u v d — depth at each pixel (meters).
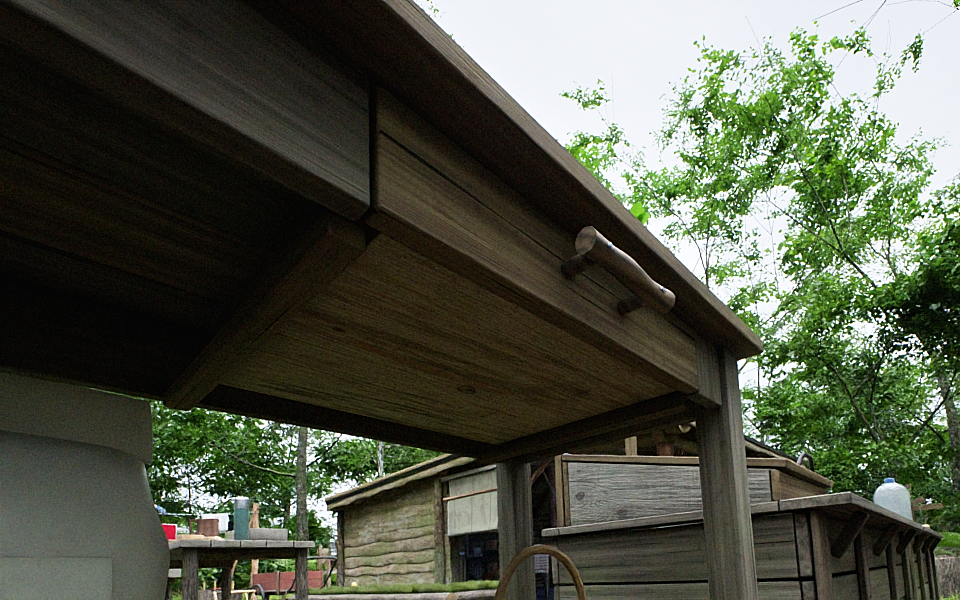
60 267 0.535
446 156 0.389
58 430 0.413
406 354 0.569
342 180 0.320
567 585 1.468
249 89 0.281
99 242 0.500
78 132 0.380
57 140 0.386
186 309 0.628
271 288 0.400
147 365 0.634
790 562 1.037
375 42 0.326
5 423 0.389
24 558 0.344
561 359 0.603
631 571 1.292
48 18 0.219
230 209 0.465
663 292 0.539
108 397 0.450
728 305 47.246
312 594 5.413
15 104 0.356
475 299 0.462
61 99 0.354
